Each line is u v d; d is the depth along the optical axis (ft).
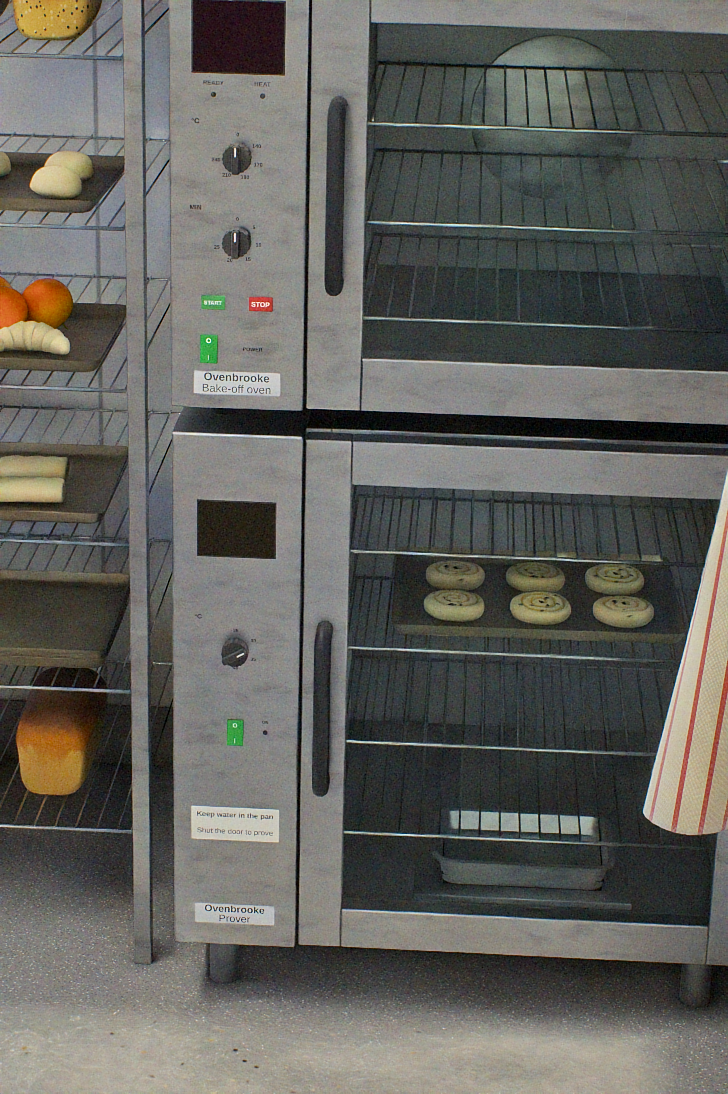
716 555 8.159
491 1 9.148
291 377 9.735
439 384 9.709
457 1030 10.758
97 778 13.086
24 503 10.910
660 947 10.608
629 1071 10.476
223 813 10.486
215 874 10.600
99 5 10.382
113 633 11.118
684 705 8.360
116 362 12.450
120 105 11.965
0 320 10.717
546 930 10.611
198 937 10.720
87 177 10.709
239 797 10.455
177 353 9.727
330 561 10.039
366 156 9.400
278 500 9.947
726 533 8.105
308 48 9.263
